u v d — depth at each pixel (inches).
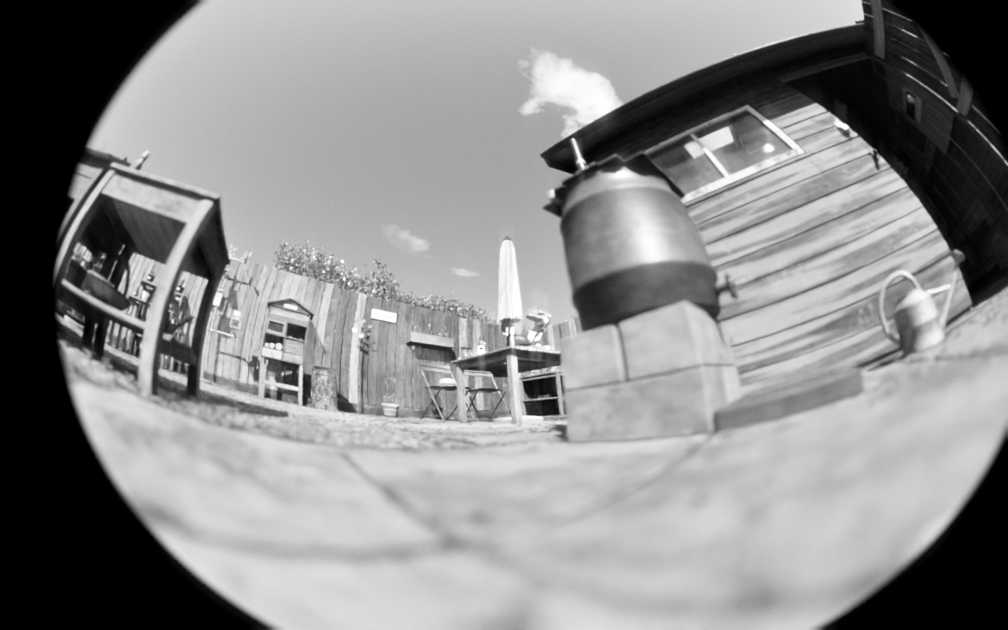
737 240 46.23
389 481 11.84
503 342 201.04
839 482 3.70
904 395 6.66
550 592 2.67
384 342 143.64
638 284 33.03
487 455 24.90
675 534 4.94
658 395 27.64
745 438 15.78
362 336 130.07
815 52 26.33
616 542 5.19
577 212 41.98
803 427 12.45
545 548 5.20
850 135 27.67
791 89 36.90
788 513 3.64
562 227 46.85
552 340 209.27
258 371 85.96
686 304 28.90
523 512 8.69
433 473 15.49
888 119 31.69
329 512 5.26
